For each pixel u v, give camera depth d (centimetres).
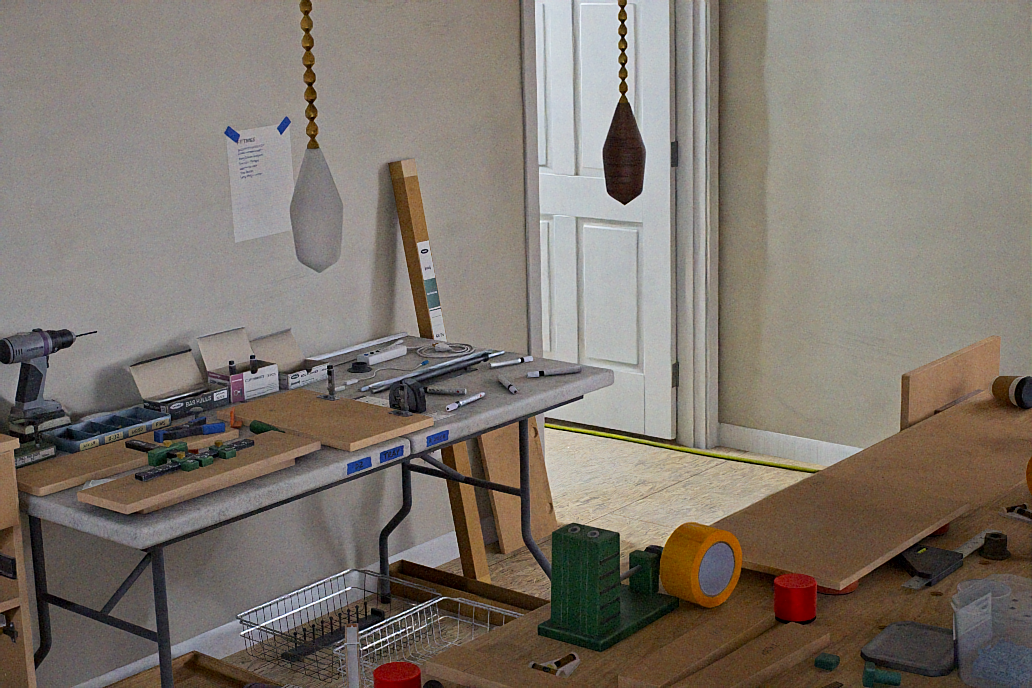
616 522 547.9
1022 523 281.6
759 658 227.0
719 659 231.1
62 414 389.5
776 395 609.3
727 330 617.3
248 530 454.0
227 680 429.0
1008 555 265.9
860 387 587.0
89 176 400.5
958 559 261.9
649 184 611.0
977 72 538.2
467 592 484.9
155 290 419.8
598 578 234.6
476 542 487.4
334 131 459.4
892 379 578.5
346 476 367.4
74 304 401.9
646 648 235.8
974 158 544.4
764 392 612.3
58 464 362.6
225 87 428.5
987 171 542.5
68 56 391.8
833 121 573.7
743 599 252.4
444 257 500.1
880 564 257.5
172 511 336.3
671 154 603.4
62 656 412.4
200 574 443.0
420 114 484.4
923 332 567.7
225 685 430.0
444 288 501.8
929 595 252.1
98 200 403.3
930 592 253.3
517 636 241.1
